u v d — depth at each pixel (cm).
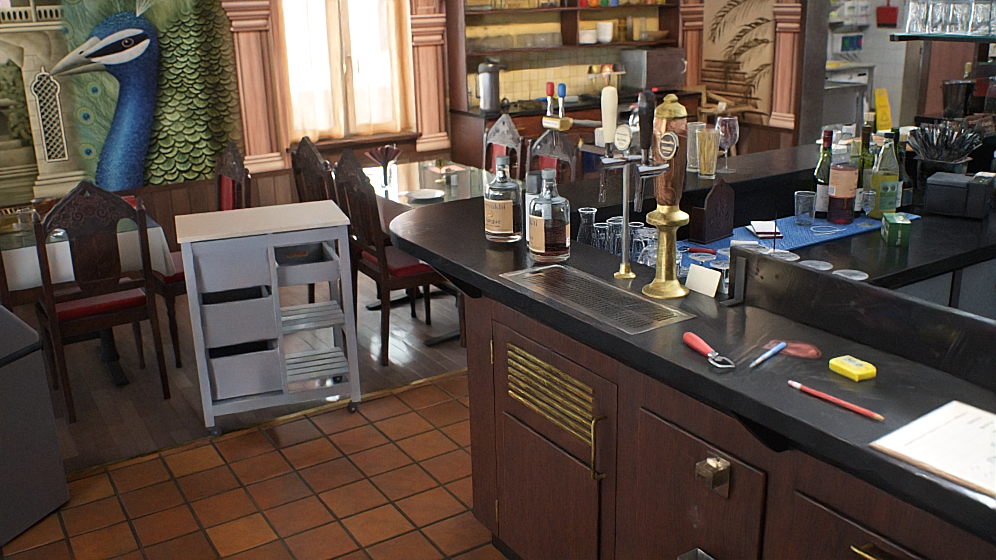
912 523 149.5
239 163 444.3
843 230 296.6
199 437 370.8
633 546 219.1
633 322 178.6
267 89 590.2
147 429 378.8
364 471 341.3
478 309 263.8
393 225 257.9
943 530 144.6
